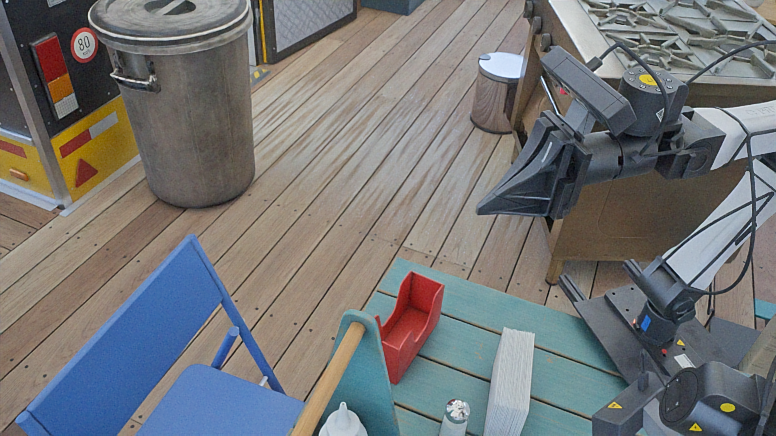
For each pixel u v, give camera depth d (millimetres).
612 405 589
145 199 2399
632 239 1961
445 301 1074
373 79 3255
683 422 494
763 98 1623
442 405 912
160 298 1017
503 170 2666
